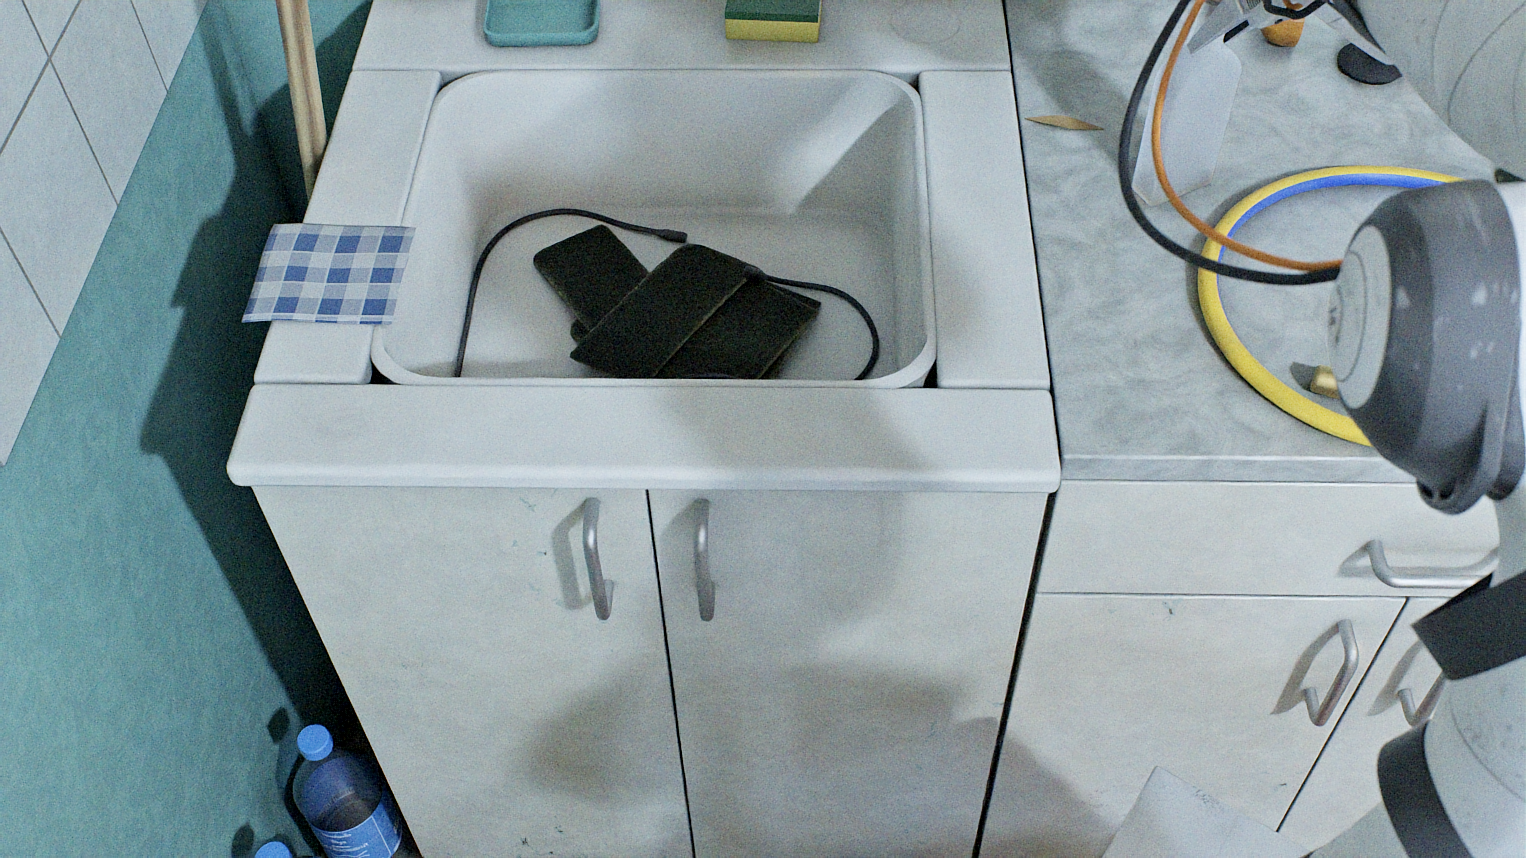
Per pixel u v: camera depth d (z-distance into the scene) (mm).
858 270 1420
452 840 1610
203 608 1456
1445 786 577
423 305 1271
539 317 1388
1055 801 1503
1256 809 1505
